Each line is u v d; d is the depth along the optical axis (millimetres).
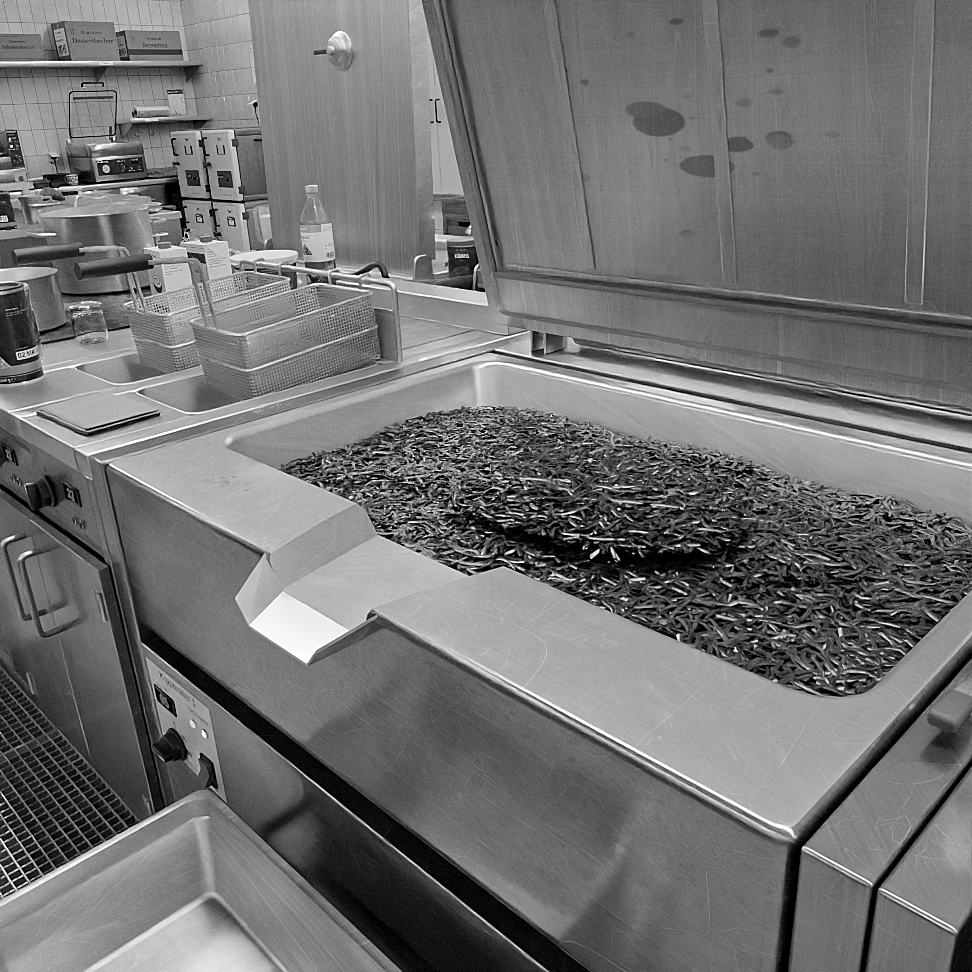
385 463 1460
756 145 1261
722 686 752
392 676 899
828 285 1292
